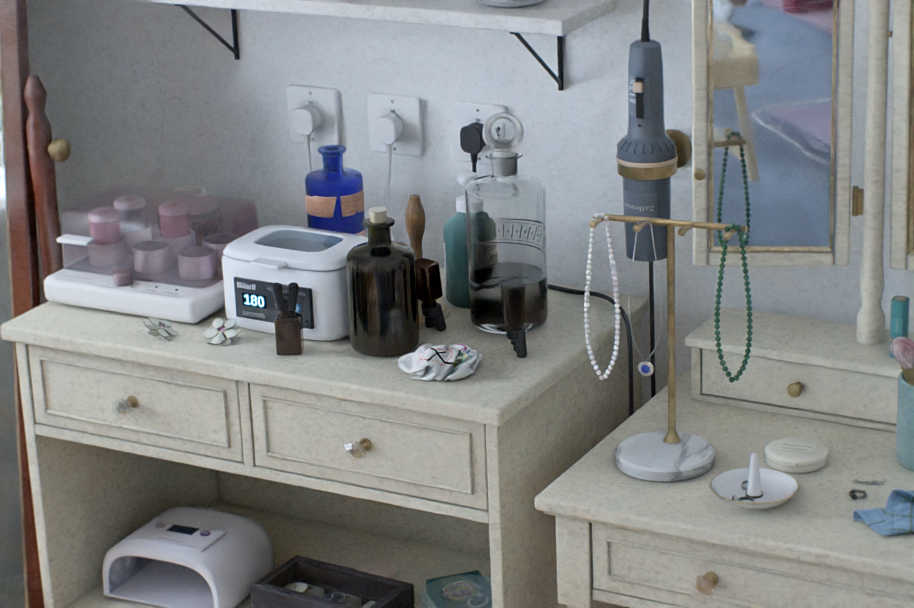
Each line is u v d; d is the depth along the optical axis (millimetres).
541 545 2778
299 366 2758
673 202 2909
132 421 2902
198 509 3169
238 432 2822
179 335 2876
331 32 3079
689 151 2869
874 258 2705
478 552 3200
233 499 3389
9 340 2940
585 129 2937
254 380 2763
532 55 2940
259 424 2802
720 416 2766
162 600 3087
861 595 2427
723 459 2644
